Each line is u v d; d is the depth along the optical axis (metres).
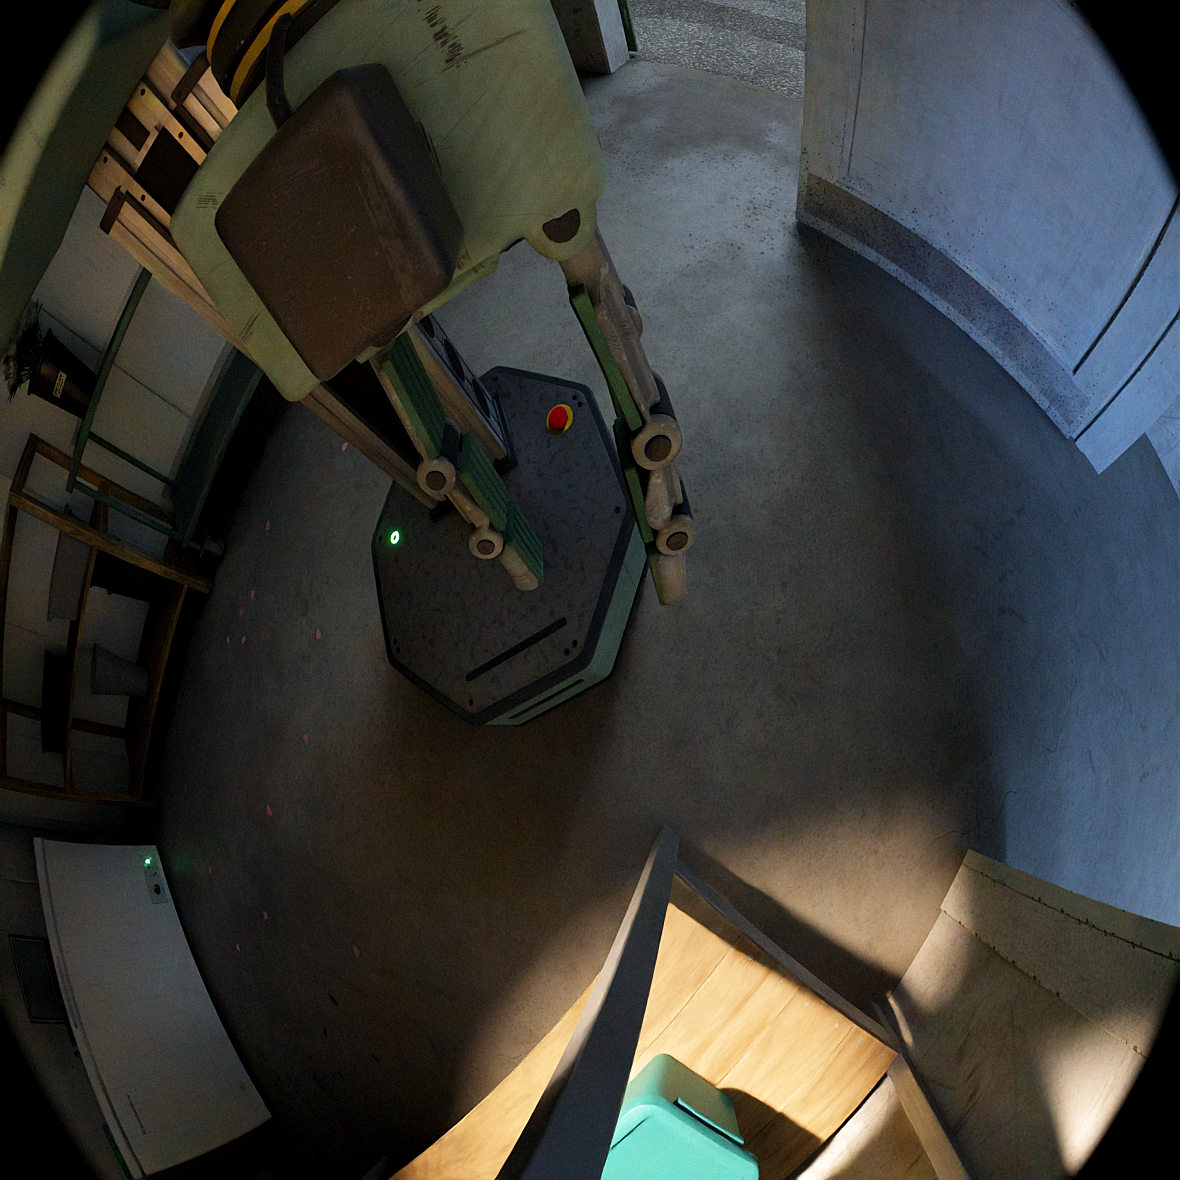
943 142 0.447
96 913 0.680
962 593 0.678
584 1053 0.192
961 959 0.427
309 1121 0.813
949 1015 0.371
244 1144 0.668
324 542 1.178
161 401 1.146
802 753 0.734
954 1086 0.256
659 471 0.126
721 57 1.214
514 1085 0.558
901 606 0.722
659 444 0.115
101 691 1.013
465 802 0.899
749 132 1.068
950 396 0.749
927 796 0.632
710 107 1.141
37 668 0.758
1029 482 0.644
